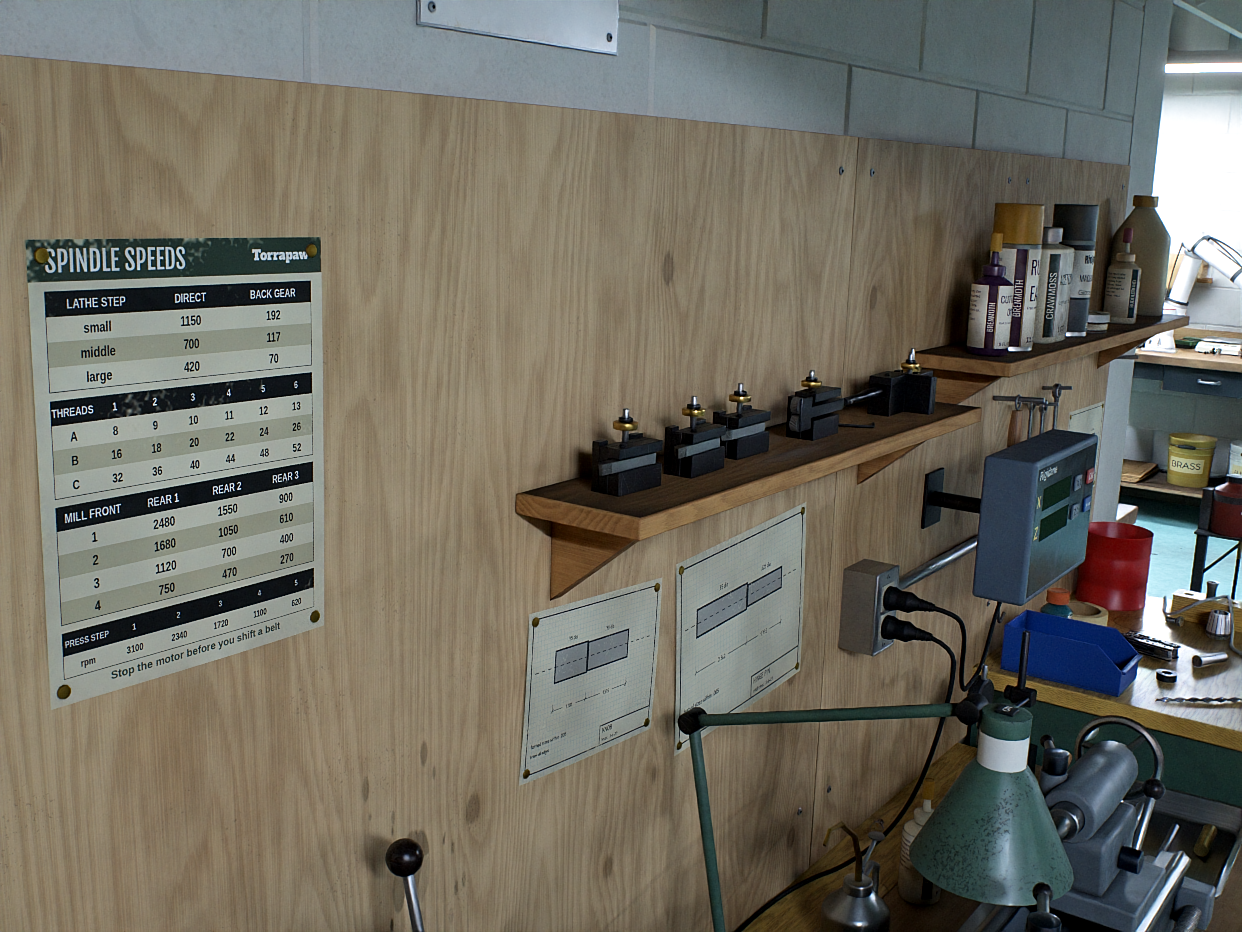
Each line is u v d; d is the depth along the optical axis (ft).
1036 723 6.881
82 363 2.503
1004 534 5.493
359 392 3.106
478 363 3.432
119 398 2.581
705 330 4.311
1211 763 6.373
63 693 2.571
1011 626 6.925
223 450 2.804
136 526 2.655
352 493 3.137
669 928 4.728
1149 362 21.779
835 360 5.116
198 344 2.712
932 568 6.127
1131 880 4.271
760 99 4.486
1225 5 16.283
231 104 2.692
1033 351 5.858
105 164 2.483
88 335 2.504
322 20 2.921
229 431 2.810
